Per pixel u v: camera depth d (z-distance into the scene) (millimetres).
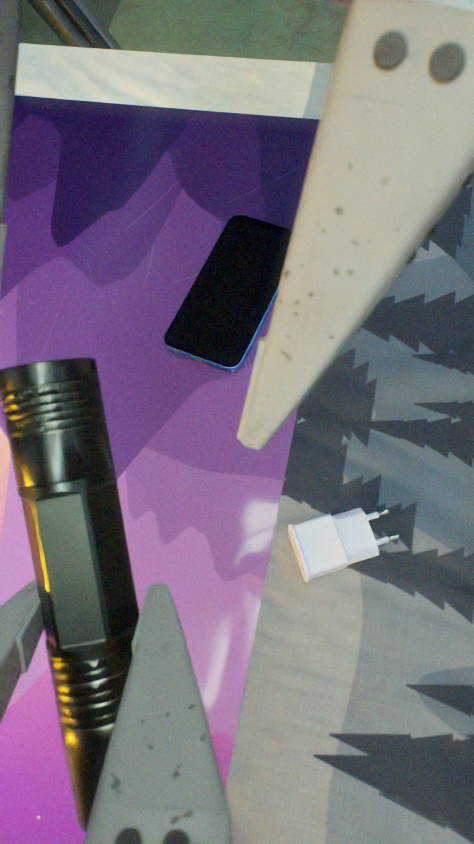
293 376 111
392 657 399
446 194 89
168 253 546
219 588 426
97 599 150
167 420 481
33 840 377
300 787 375
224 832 103
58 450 148
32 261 557
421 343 488
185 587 428
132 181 584
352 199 93
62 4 1218
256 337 500
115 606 154
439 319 495
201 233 552
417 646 400
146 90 633
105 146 606
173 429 477
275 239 530
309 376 110
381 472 449
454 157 85
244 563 431
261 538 437
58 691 154
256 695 397
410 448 454
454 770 371
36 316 532
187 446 470
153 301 527
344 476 450
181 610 422
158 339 511
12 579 442
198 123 607
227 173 577
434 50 81
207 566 433
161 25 1885
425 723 382
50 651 154
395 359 484
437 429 458
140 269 542
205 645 412
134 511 454
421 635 403
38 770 391
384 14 82
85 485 150
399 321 498
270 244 528
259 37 1823
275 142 587
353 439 461
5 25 121
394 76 84
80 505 149
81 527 150
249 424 120
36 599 160
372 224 94
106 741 151
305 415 472
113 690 152
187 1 1919
